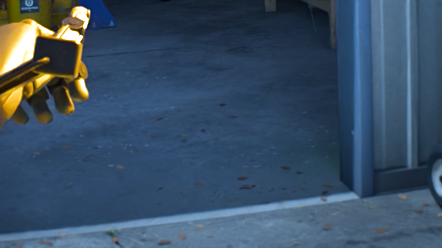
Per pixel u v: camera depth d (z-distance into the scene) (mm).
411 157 3934
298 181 4175
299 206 3886
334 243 3494
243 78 6078
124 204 4038
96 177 4398
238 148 4693
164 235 3683
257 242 3558
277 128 4977
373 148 3933
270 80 5983
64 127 5234
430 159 3742
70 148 4855
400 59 3901
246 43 7108
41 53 586
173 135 4974
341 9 3976
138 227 3779
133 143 4879
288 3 8717
